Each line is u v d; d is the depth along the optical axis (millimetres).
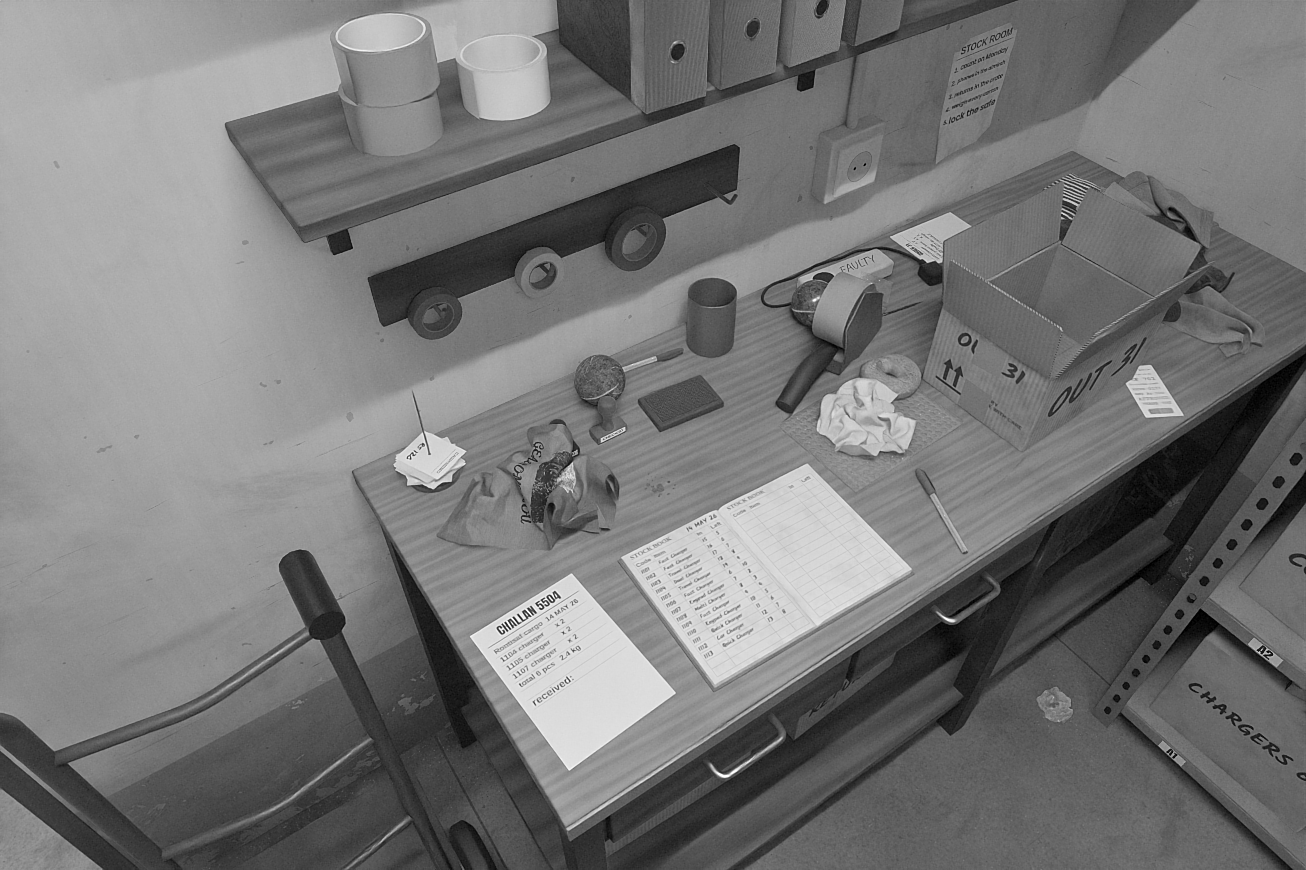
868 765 1675
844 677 1245
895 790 1795
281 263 1054
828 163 1436
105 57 834
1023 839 1730
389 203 835
